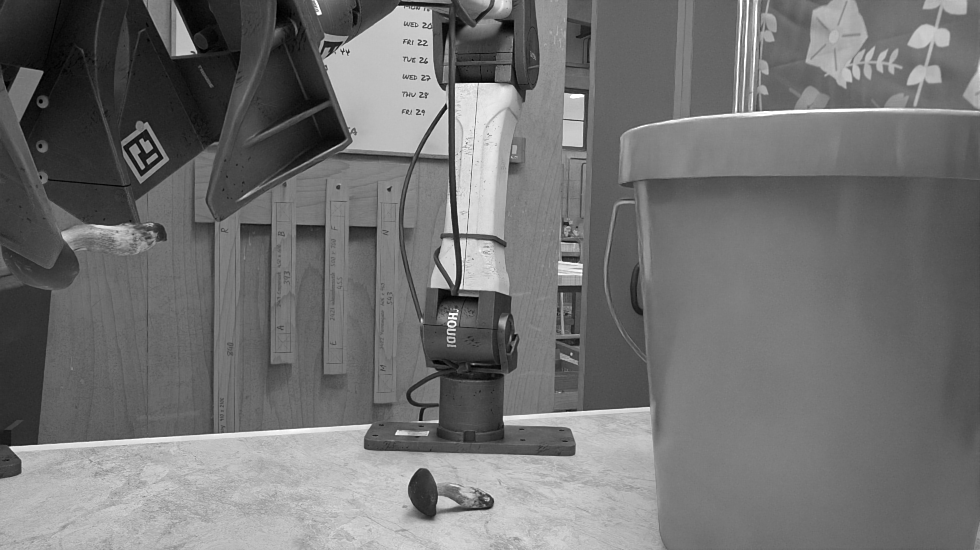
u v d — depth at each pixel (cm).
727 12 116.1
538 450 75.0
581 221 1043.2
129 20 40.9
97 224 38.2
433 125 80.9
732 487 46.1
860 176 40.4
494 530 56.5
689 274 46.6
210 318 239.6
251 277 243.2
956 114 38.9
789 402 43.4
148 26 41.9
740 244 43.7
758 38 93.9
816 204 41.3
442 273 73.5
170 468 68.2
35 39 36.3
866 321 41.5
